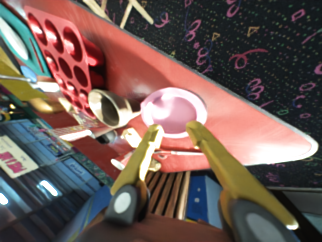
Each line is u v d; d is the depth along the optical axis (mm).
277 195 809
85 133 418
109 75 221
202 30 523
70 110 470
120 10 666
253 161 164
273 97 533
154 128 97
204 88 137
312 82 441
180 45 609
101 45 184
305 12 361
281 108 542
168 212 254
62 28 152
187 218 832
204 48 560
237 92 601
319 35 372
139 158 66
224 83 608
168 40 626
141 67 168
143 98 209
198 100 93
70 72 250
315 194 682
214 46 535
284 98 514
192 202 920
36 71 428
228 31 479
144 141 86
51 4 188
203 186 997
